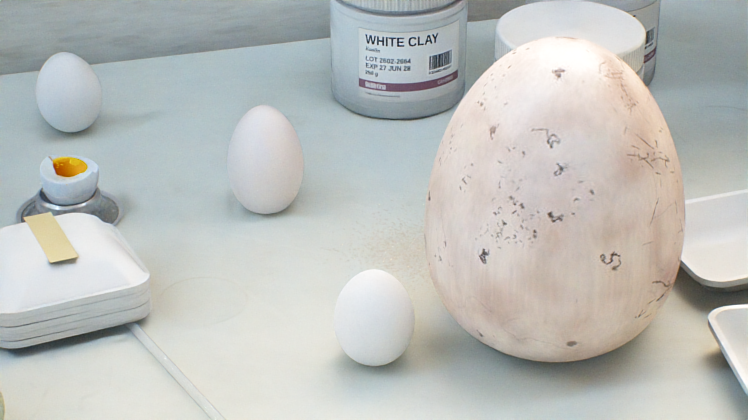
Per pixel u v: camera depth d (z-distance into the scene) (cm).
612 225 91.9
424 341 101.1
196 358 99.6
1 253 101.4
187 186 116.6
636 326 96.2
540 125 91.3
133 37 134.9
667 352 100.2
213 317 103.2
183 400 96.2
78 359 99.5
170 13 134.8
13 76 130.9
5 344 99.3
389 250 109.7
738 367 95.0
